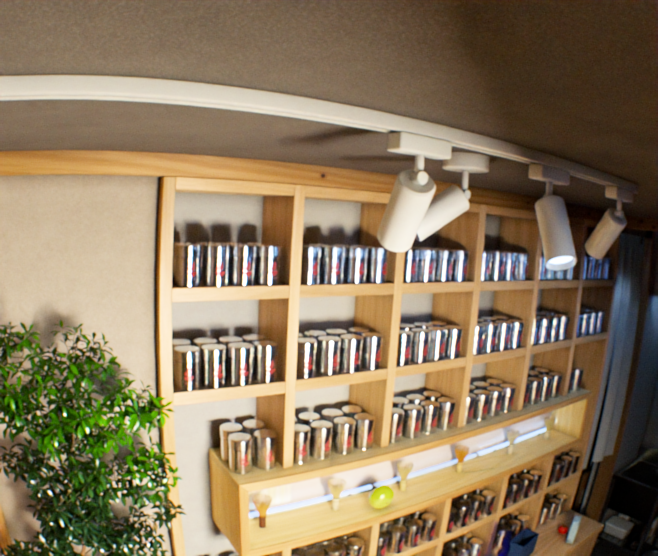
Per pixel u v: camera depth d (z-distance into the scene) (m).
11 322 0.973
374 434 1.698
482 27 0.300
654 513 2.683
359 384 1.766
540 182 1.302
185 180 1.207
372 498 1.683
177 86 0.481
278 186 1.341
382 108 0.600
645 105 0.397
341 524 1.594
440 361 1.750
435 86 0.473
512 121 0.592
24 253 1.051
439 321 1.900
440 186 1.624
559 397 2.214
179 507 1.230
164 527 1.337
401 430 1.720
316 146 0.989
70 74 0.419
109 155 1.090
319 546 1.725
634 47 0.268
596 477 3.100
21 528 1.093
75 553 1.037
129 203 1.177
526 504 2.387
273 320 1.497
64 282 1.117
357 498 1.773
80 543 0.958
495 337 1.900
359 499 1.766
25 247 1.050
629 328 2.803
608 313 2.378
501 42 0.323
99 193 1.133
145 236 1.212
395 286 1.594
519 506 2.214
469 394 1.921
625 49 0.277
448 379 1.900
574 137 0.627
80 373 0.973
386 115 0.620
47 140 0.851
